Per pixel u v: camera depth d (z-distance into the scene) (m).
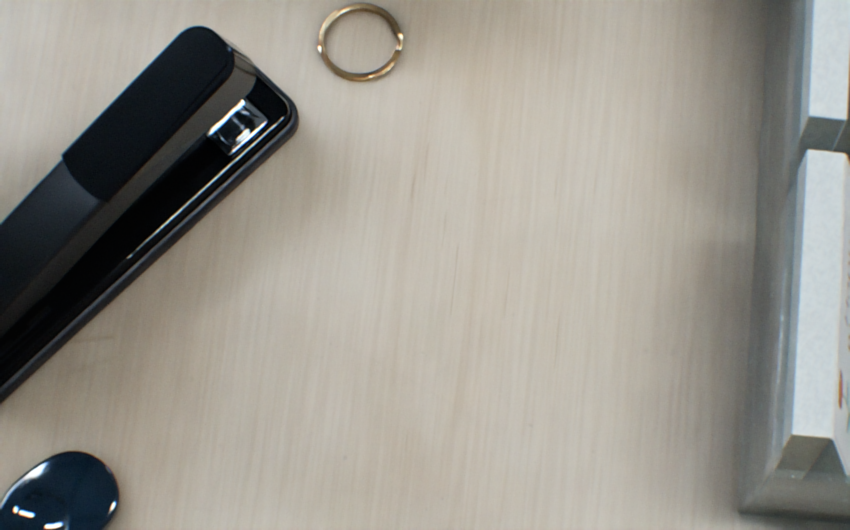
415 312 0.686
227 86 0.654
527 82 0.712
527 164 0.702
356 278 0.690
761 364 0.677
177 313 0.688
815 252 0.598
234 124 0.698
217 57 0.651
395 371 0.679
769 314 0.682
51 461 0.665
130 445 0.674
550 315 0.684
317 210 0.698
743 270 0.688
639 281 0.687
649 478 0.665
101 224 0.659
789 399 0.593
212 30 0.654
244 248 0.695
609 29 0.717
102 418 0.677
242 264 0.693
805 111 0.620
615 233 0.693
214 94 0.651
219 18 0.723
